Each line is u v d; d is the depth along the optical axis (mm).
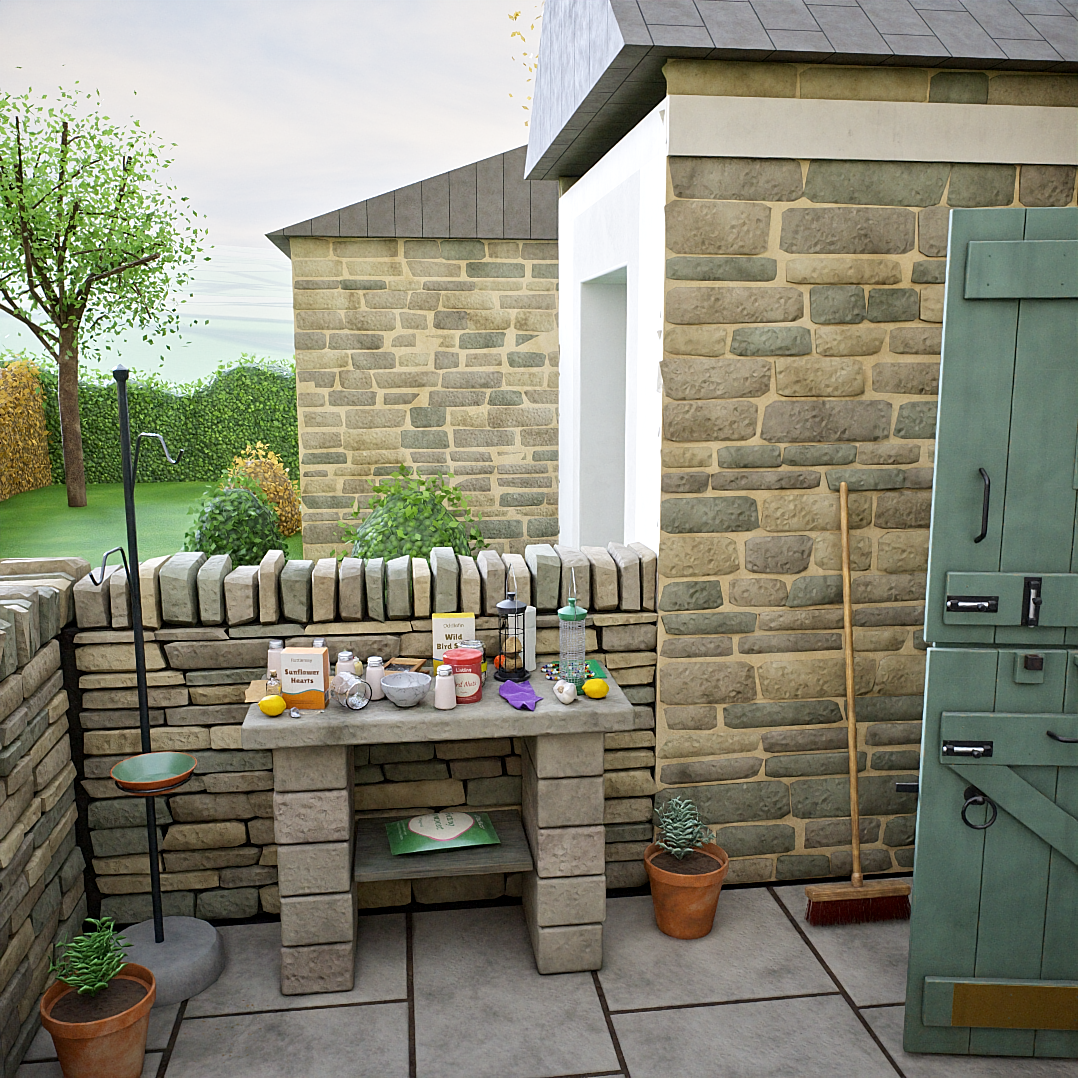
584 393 4496
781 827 3396
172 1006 2774
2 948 2476
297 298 6664
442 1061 2555
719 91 2977
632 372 3489
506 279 6827
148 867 3138
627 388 3570
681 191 3016
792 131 3012
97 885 3152
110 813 3089
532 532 7122
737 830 3373
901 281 3149
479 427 6962
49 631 2849
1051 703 2396
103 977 2474
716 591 3232
